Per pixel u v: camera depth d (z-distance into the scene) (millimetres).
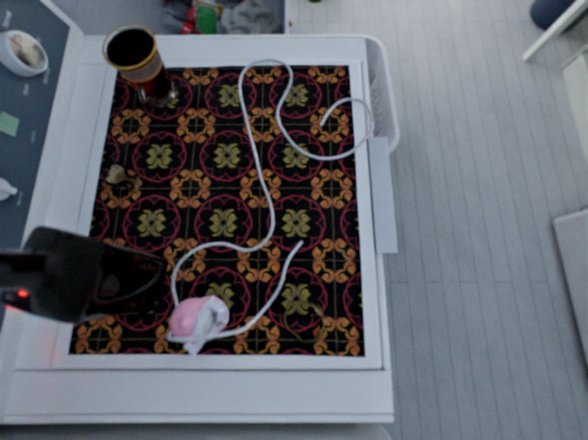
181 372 429
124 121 513
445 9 1742
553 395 1240
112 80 535
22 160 452
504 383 1251
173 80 534
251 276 448
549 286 1349
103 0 741
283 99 518
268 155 496
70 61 539
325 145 501
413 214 1434
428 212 1436
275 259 454
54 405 419
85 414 420
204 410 417
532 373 1260
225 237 462
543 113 1570
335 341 425
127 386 424
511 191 1462
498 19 1723
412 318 1316
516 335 1297
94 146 503
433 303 1331
